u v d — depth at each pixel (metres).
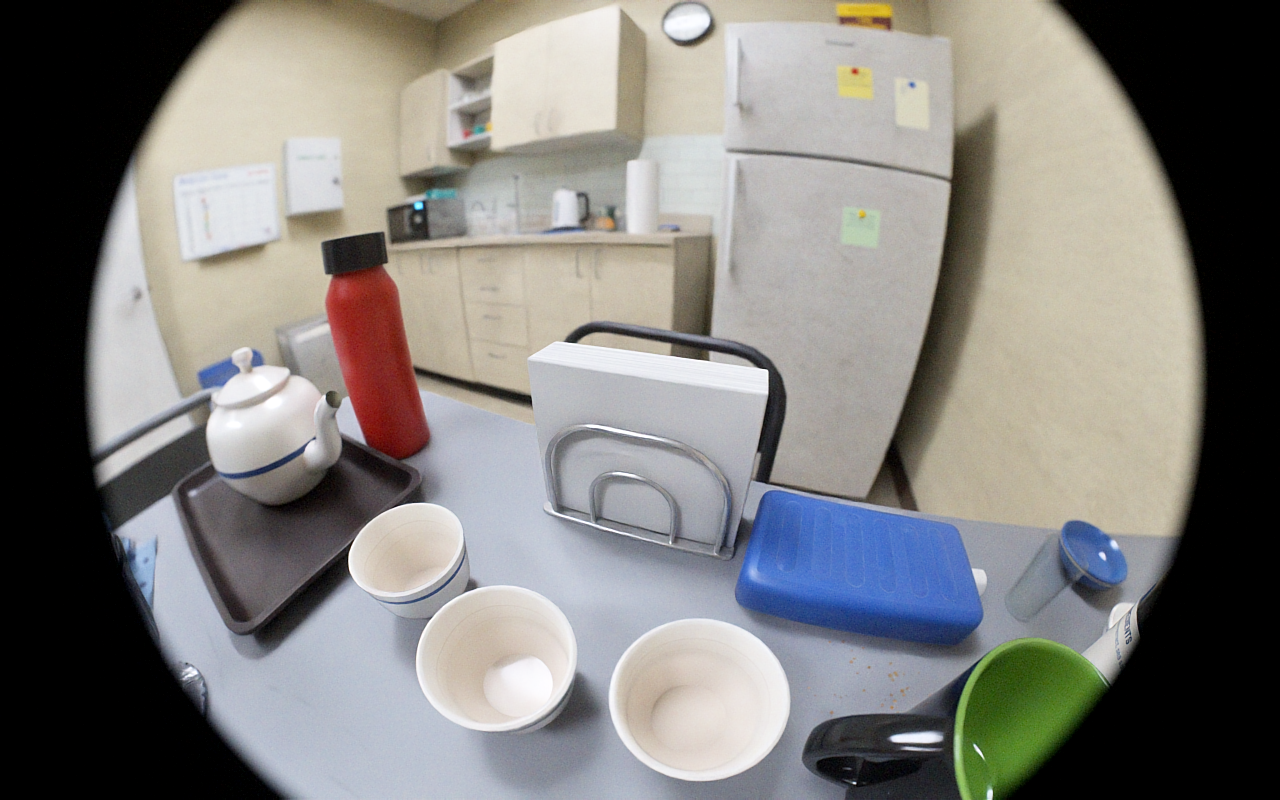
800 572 0.179
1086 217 0.356
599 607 0.193
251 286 1.246
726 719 0.124
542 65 1.350
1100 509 0.289
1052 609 0.132
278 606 0.127
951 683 0.076
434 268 1.735
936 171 0.725
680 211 1.735
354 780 0.070
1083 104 0.274
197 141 0.704
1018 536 0.204
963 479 0.795
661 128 1.590
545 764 0.104
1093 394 0.357
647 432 0.214
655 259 1.284
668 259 1.266
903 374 0.982
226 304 1.125
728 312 1.136
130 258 0.528
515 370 1.773
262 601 0.136
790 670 0.150
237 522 0.185
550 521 0.258
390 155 1.850
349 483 0.263
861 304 0.963
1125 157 0.215
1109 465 0.292
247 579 0.145
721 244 1.060
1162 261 0.186
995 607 0.153
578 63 1.297
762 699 0.116
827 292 0.992
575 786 0.096
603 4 1.363
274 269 1.356
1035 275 0.554
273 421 0.197
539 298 1.544
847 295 0.971
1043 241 0.512
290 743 0.070
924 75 0.619
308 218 1.472
